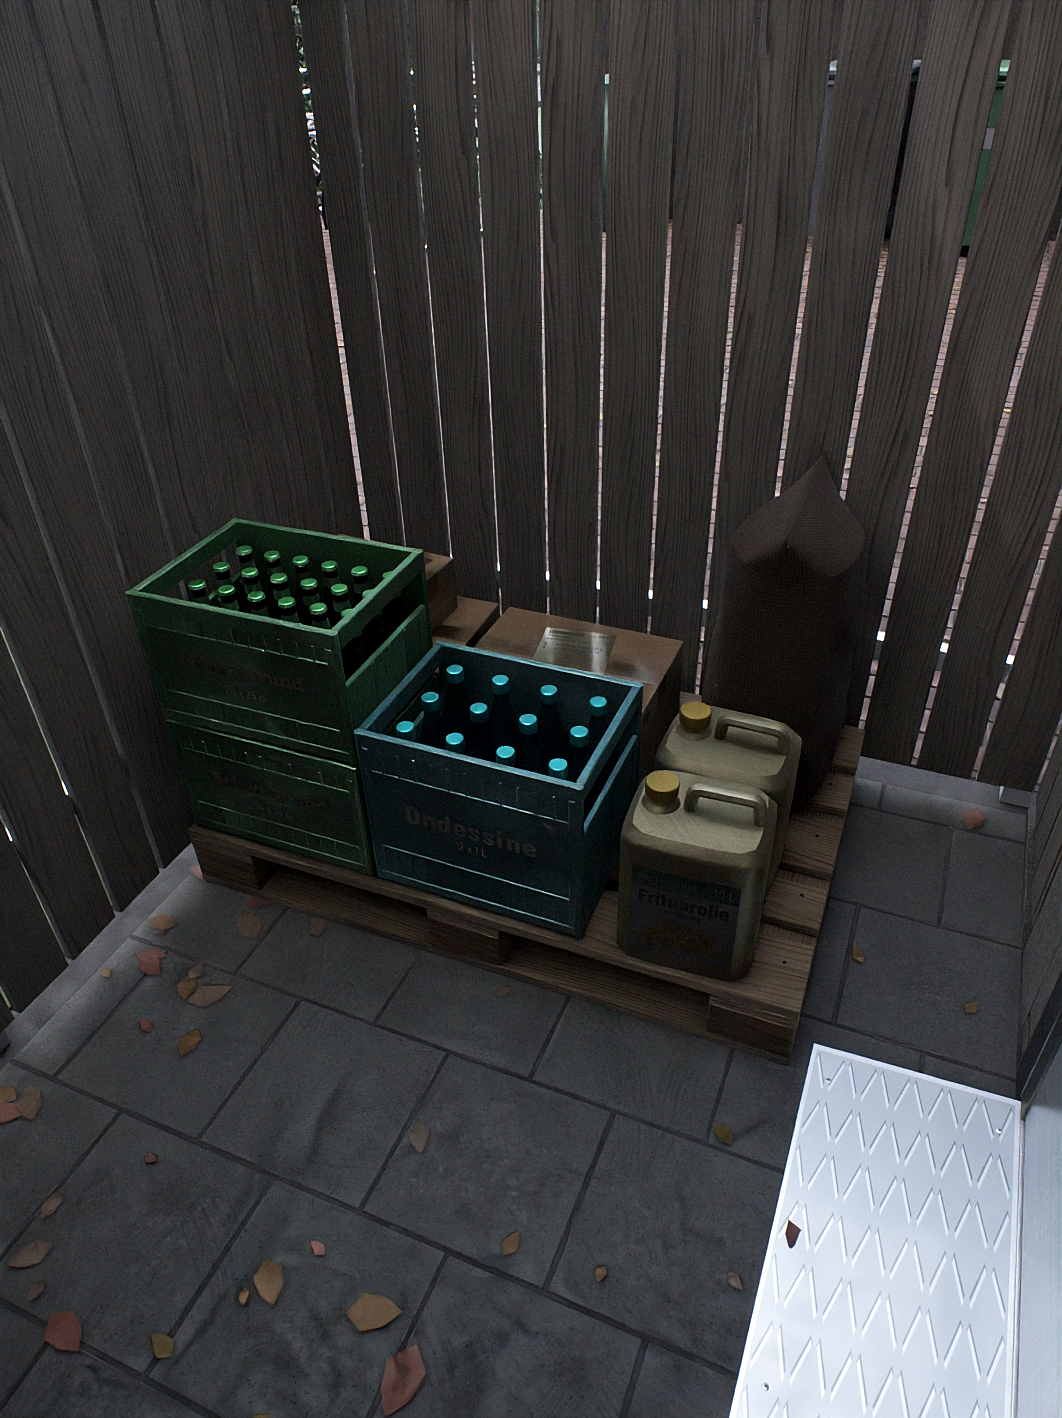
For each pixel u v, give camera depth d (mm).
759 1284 1383
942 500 1846
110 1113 1620
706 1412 1264
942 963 1829
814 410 1844
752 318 1797
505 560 2310
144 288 1621
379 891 1826
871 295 1699
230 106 1710
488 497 2231
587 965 1815
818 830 1913
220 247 1762
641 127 1692
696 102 1641
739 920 1538
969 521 1849
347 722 1619
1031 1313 1261
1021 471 1764
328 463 2213
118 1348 1338
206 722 1758
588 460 2083
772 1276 1390
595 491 2119
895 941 1873
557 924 1702
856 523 1789
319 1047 1713
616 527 2146
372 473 2320
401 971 1842
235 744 1764
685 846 1496
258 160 1802
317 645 1545
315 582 1728
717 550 2084
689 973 1644
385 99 1832
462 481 2235
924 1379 1274
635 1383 1293
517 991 1799
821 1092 1617
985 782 2146
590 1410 1269
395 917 1919
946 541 1886
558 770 1559
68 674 1648
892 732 2166
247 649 1613
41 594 1562
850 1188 1484
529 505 2202
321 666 1571
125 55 1492
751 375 1854
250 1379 1306
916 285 1664
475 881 1727
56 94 1400
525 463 2147
